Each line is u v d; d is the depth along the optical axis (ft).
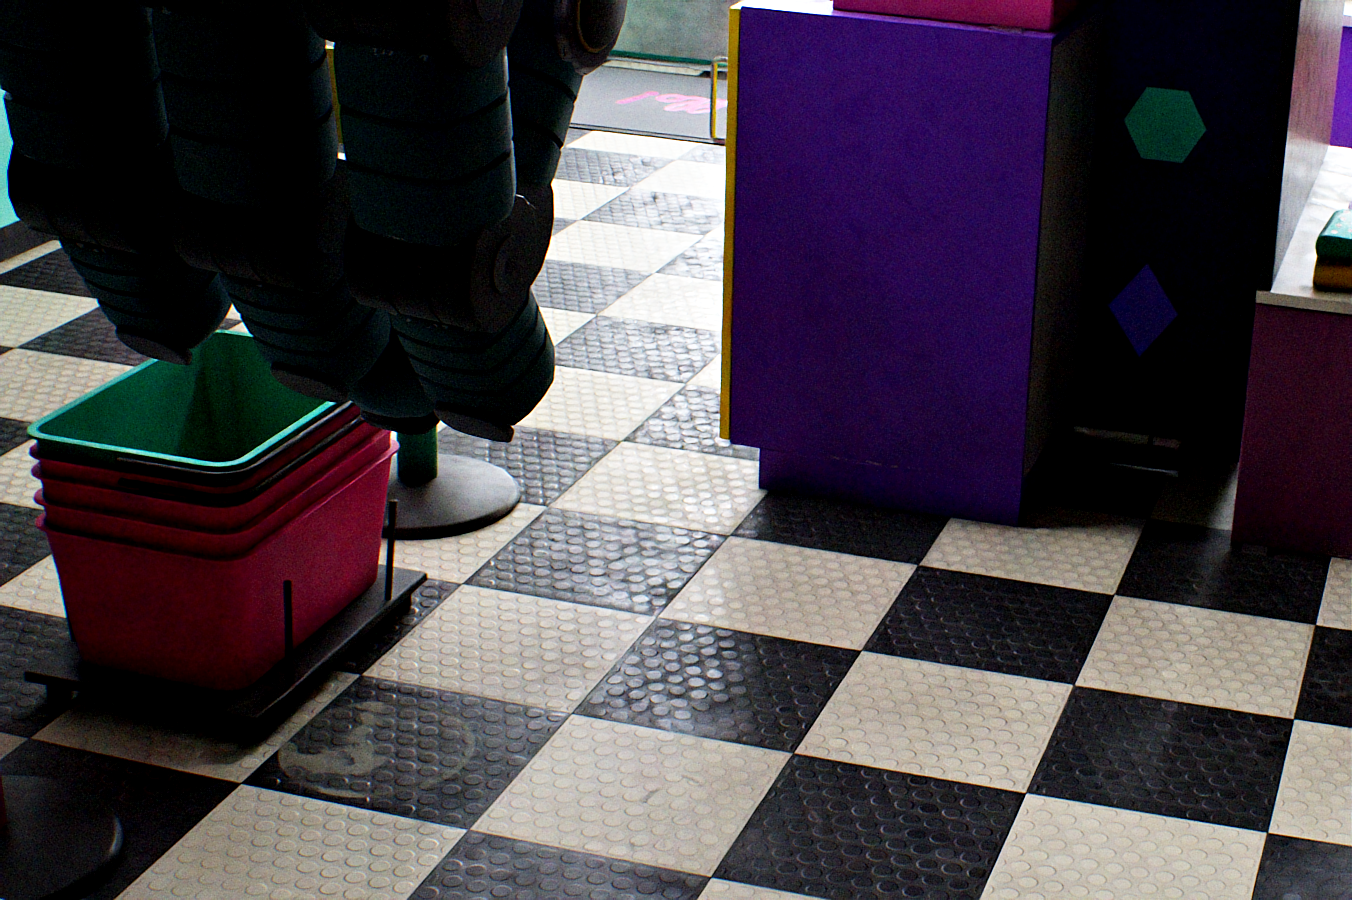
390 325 1.428
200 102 1.231
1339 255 10.990
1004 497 11.339
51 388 12.186
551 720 9.112
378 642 9.639
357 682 9.278
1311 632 10.442
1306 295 10.900
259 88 1.227
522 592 10.228
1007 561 10.968
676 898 7.947
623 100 19.694
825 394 11.365
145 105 1.296
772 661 9.771
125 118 1.285
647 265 15.165
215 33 1.204
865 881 8.154
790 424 11.458
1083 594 10.667
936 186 10.898
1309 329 10.944
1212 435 12.678
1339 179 13.189
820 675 9.680
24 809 7.885
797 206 11.079
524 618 9.977
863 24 10.719
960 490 11.377
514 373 1.344
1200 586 10.848
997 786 8.885
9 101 1.278
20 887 7.495
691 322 14.085
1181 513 11.703
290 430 8.743
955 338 11.125
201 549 8.518
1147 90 12.135
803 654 9.857
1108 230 12.428
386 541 10.637
